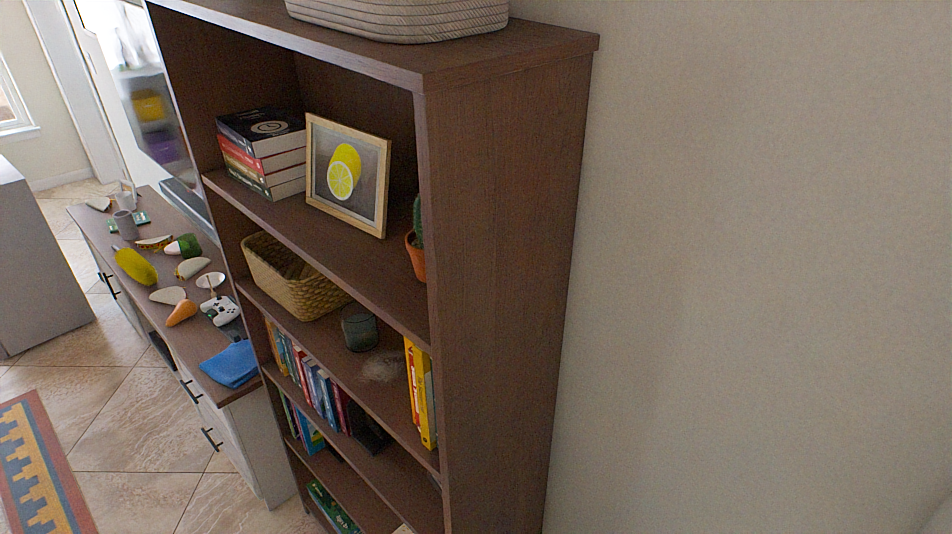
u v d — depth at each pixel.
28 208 2.580
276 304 1.396
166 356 2.566
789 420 0.792
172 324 1.996
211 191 1.335
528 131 0.730
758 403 0.818
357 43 0.671
